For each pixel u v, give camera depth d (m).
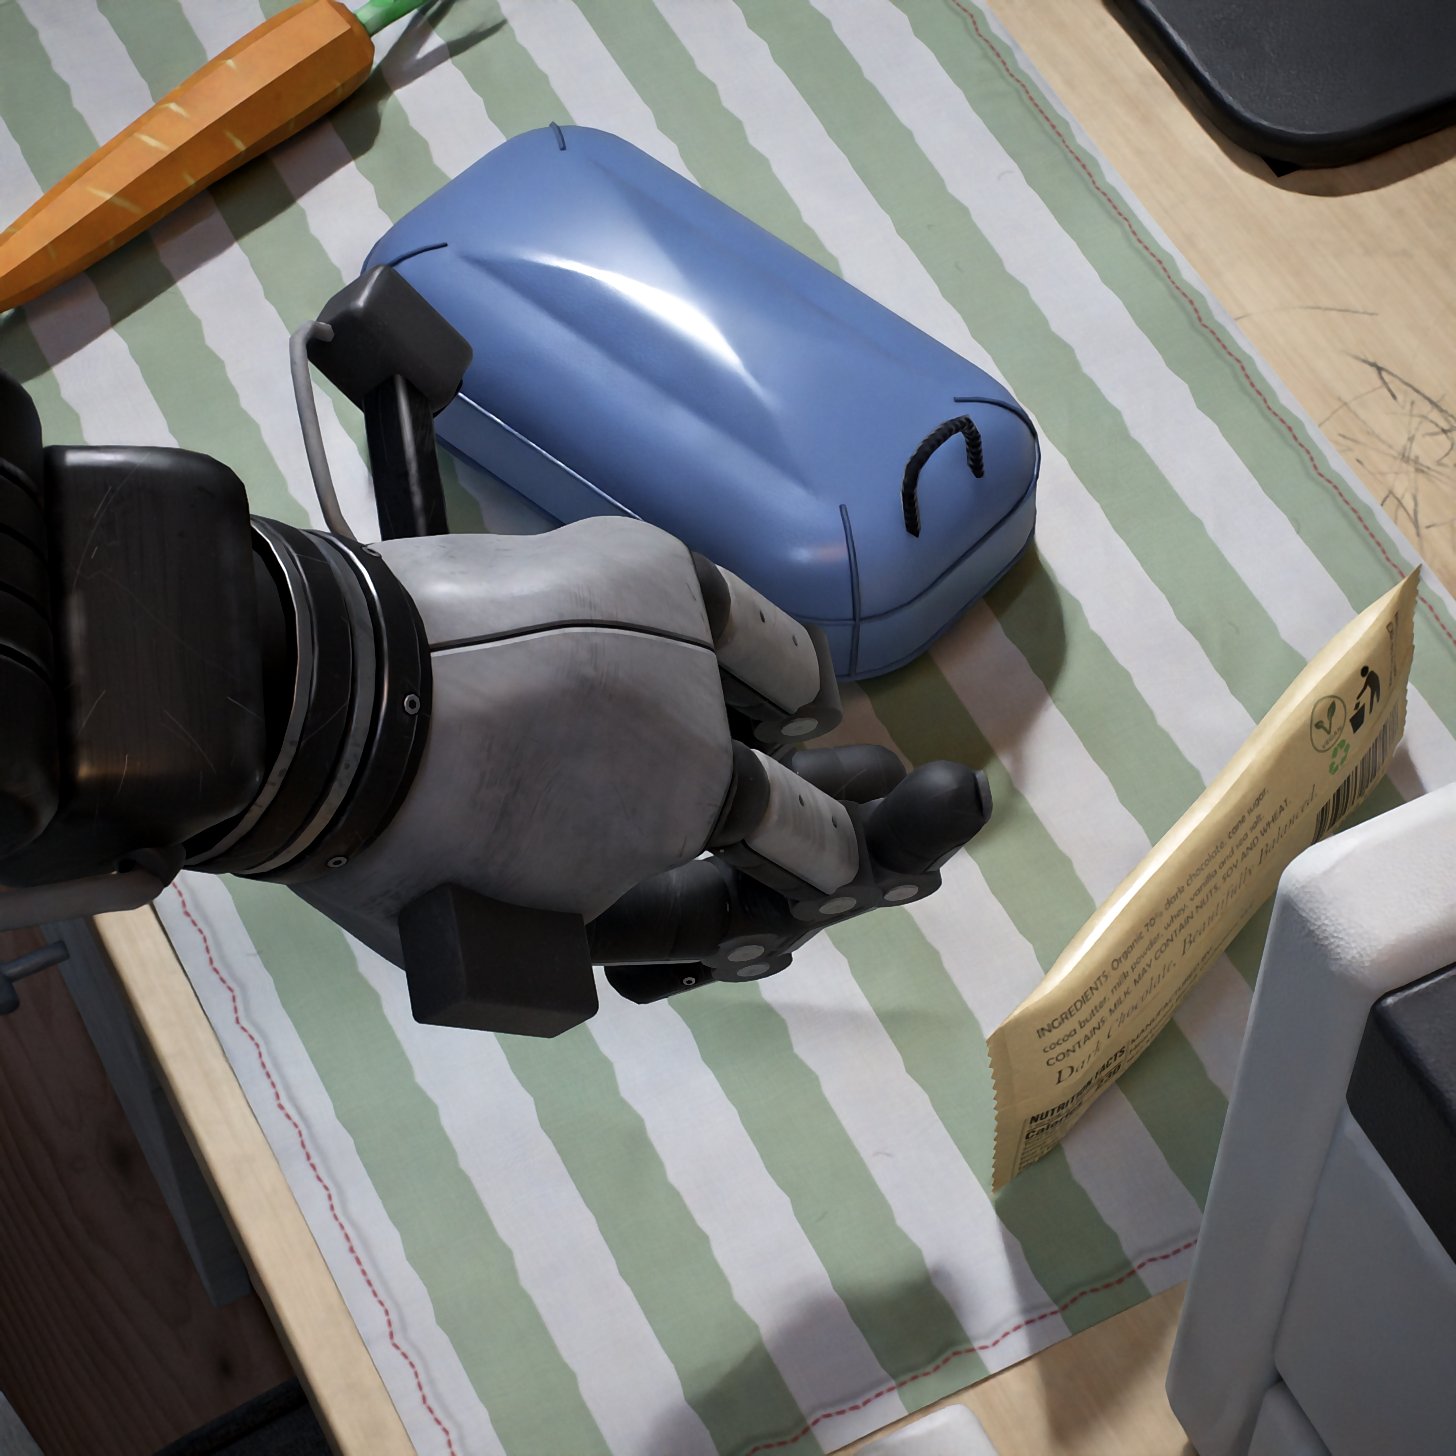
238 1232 0.752
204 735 0.531
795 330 0.816
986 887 0.798
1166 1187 0.754
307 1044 0.776
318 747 0.550
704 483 0.798
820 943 0.790
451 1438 0.721
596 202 0.840
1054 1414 0.724
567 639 0.572
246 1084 0.770
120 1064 1.434
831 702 0.653
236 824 0.557
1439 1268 0.552
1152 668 0.834
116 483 0.541
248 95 0.906
